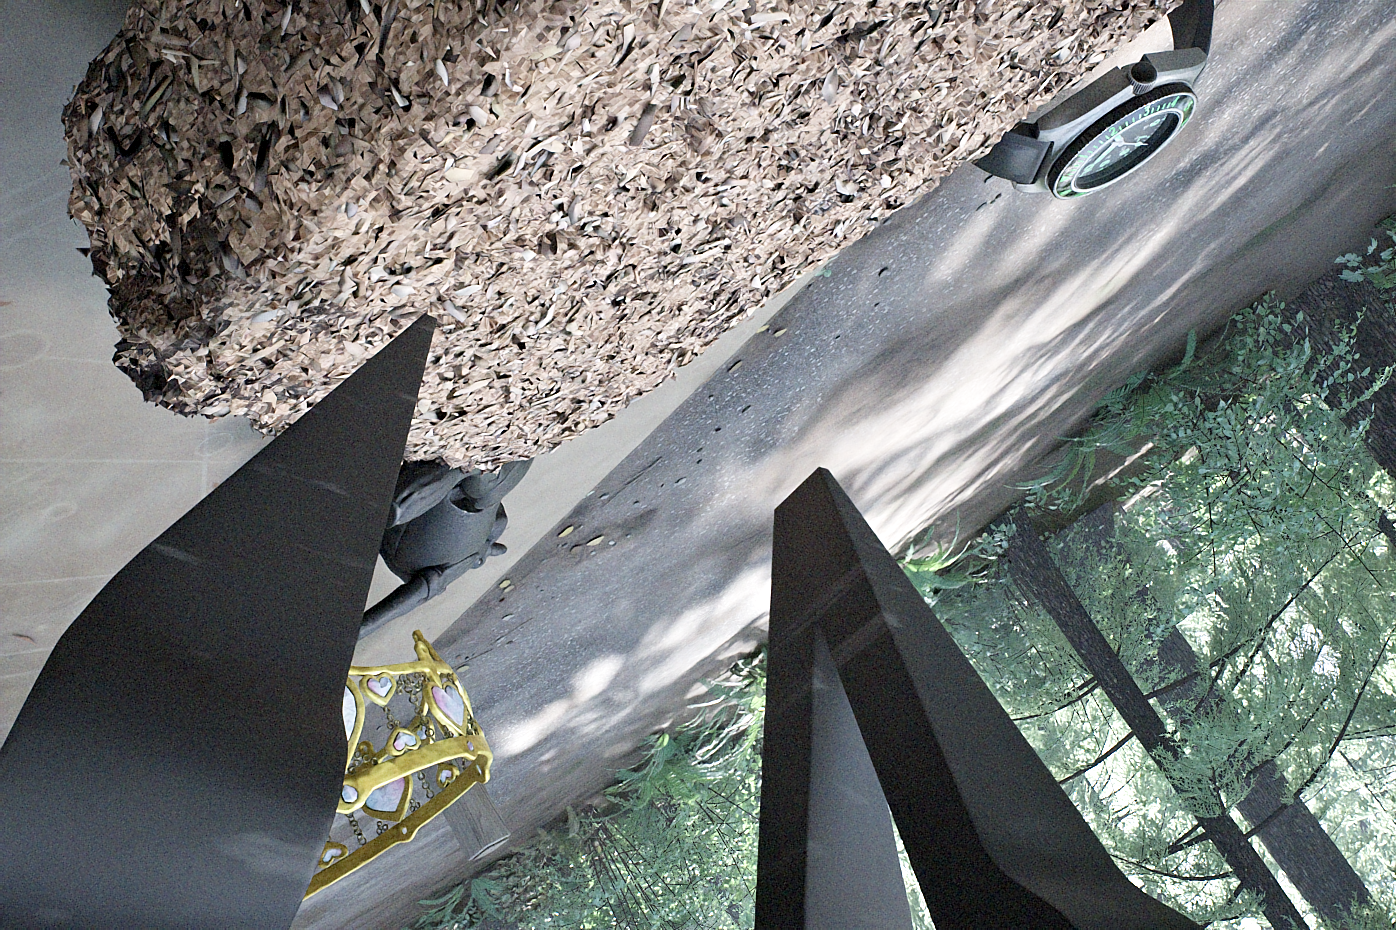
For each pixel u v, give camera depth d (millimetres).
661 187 177
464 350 195
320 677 92
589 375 228
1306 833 14783
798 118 180
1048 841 124
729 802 13003
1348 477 13587
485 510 382
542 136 153
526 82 142
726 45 154
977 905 117
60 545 324
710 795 12894
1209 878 9684
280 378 176
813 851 141
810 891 139
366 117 142
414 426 211
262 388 177
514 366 209
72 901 71
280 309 158
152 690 77
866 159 207
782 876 143
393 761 425
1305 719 9523
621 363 230
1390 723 13266
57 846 70
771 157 190
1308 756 9495
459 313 181
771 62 163
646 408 483
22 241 226
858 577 144
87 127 160
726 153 180
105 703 74
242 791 75
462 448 231
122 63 160
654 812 12360
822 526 153
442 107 140
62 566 334
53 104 204
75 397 274
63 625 364
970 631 13171
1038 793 129
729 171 184
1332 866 14688
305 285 155
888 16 168
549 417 239
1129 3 202
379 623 393
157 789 73
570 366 220
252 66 150
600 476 523
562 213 171
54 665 75
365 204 147
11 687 380
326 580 100
